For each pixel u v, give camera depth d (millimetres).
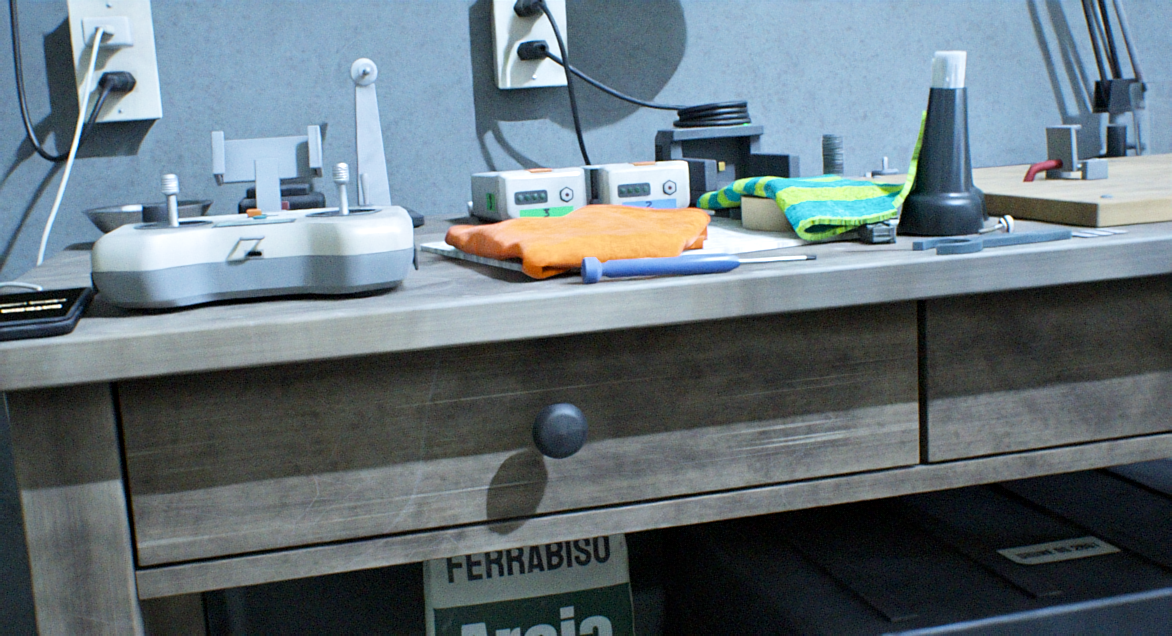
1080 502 1240
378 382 768
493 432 789
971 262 797
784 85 1446
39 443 719
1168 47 1555
